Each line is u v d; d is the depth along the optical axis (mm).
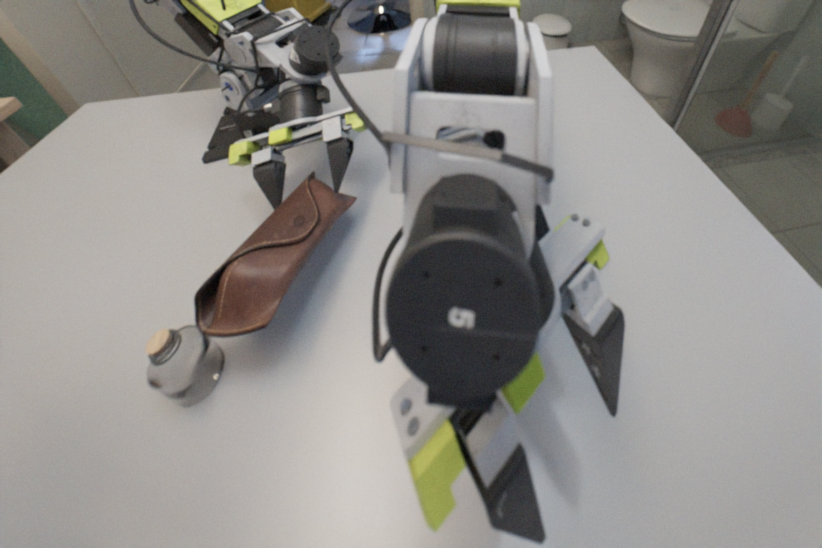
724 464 264
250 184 482
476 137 168
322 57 404
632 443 274
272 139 390
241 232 422
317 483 257
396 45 1983
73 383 305
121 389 301
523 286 107
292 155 526
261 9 476
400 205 453
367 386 303
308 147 540
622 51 1920
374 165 509
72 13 722
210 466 264
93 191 473
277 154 406
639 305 355
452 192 123
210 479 259
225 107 609
